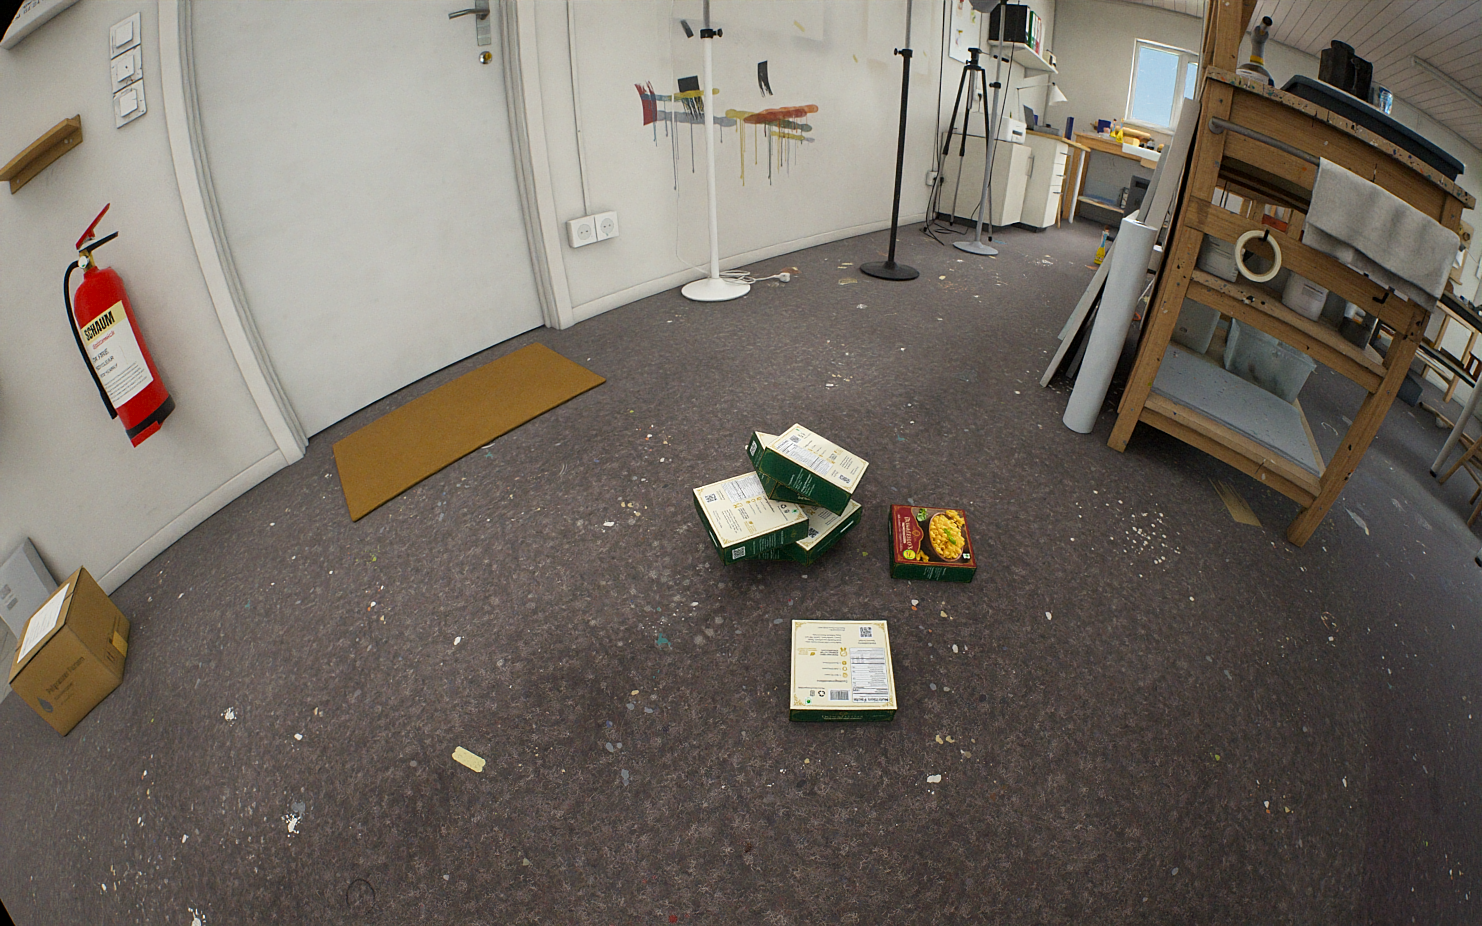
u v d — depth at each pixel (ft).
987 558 2.515
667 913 1.243
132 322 1.391
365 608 2.108
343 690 1.715
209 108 1.449
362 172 2.835
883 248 7.657
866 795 1.599
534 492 2.897
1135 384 2.983
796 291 5.750
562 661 2.012
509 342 4.750
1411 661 1.459
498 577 2.362
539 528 2.657
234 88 1.543
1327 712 1.464
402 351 3.873
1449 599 1.682
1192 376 3.286
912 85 7.553
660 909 1.252
